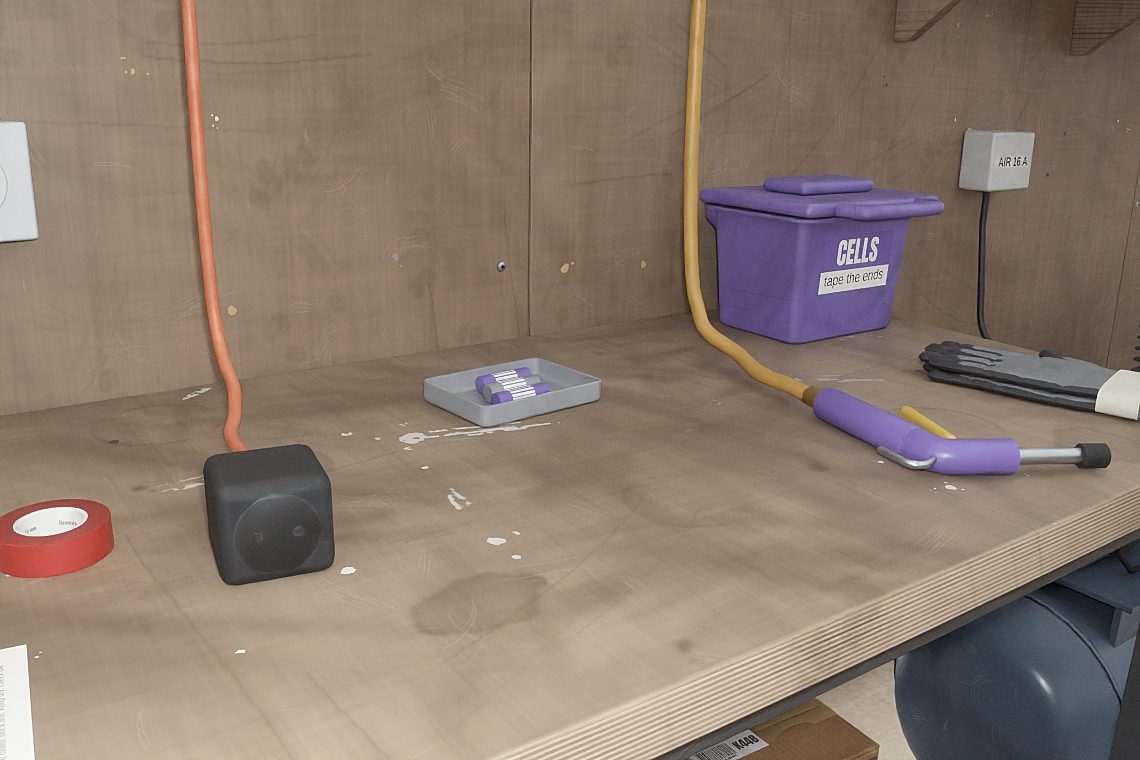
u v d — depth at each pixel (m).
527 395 0.794
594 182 1.039
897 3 1.231
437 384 0.824
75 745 0.388
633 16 1.016
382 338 0.945
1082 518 0.627
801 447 0.729
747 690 0.469
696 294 0.934
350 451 0.706
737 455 0.712
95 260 0.783
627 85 1.033
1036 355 0.993
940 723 1.311
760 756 1.082
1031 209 1.516
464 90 0.930
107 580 0.518
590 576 0.534
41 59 0.727
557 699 0.427
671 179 1.097
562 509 0.617
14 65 0.718
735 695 0.465
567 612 0.498
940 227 1.394
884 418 0.715
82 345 0.793
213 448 0.707
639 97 1.045
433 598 0.509
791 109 1.175
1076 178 1.570
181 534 0.573
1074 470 0.692
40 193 0.749
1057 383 0.831
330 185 0.879
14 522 0.539
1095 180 1.605
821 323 1.022
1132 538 0.763
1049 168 1.518
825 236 0.985
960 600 0.563
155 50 0.770
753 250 1.027
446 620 0.488
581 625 0.486
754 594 0.518
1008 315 1.550
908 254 1.368
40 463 0.672
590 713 0.418
